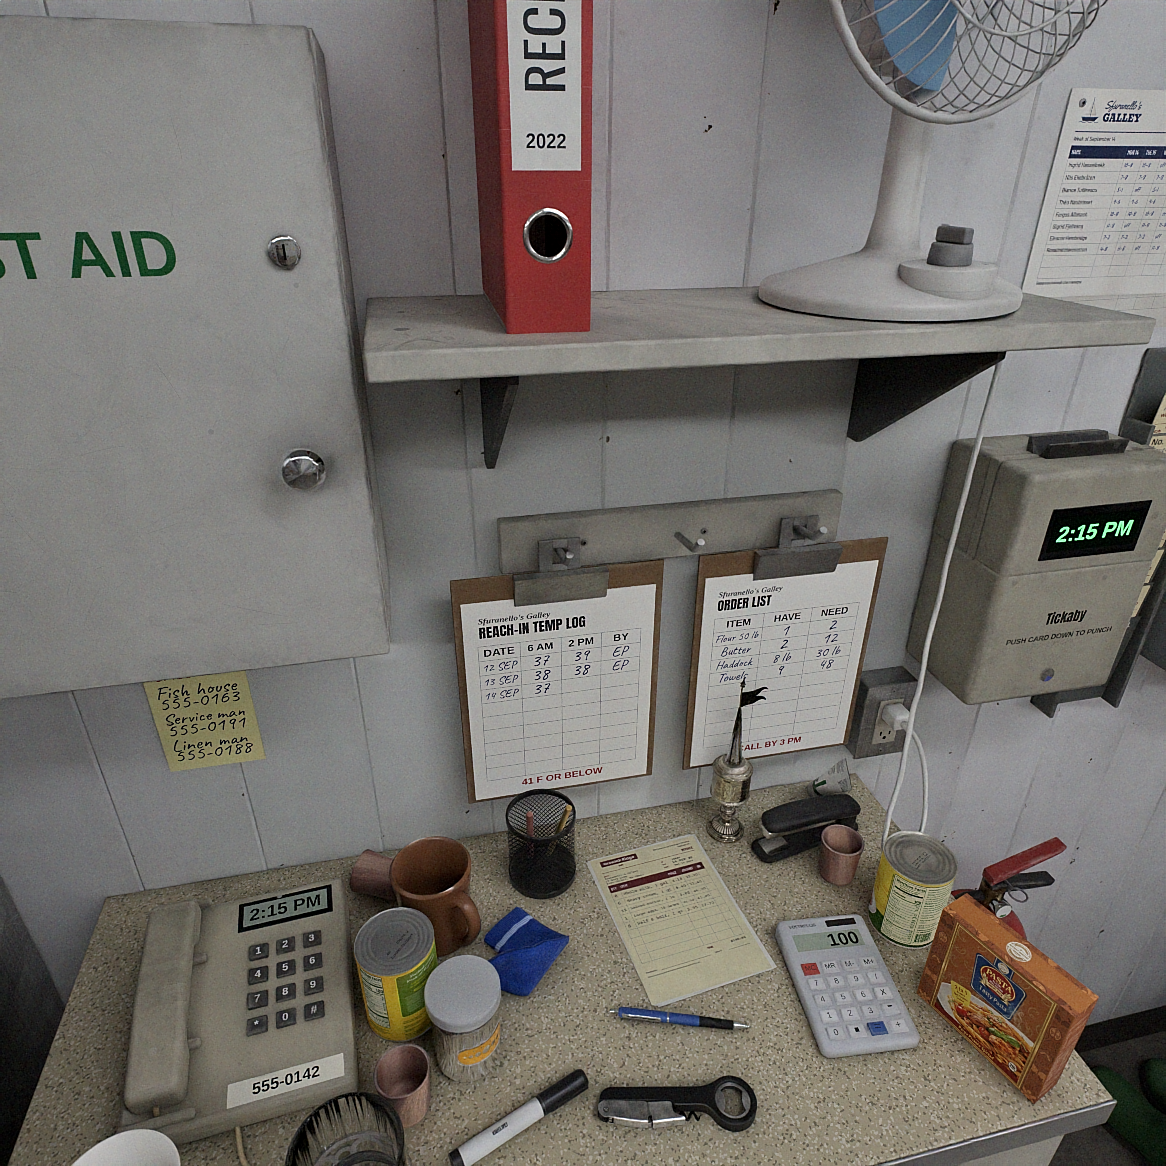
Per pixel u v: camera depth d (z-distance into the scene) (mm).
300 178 520
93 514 588
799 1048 775
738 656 934
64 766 847
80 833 889
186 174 505
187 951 769
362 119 640
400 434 764
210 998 770
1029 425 924
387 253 689
